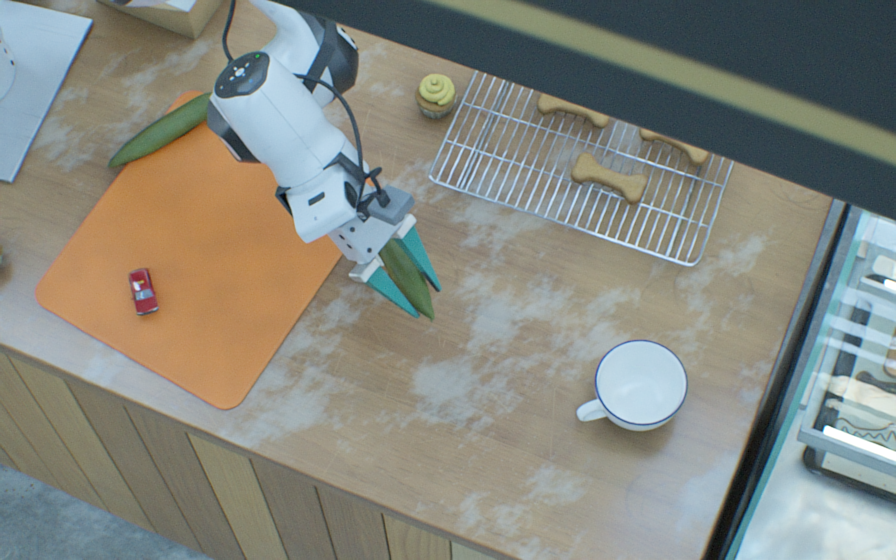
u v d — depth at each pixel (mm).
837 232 2164
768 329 1987
